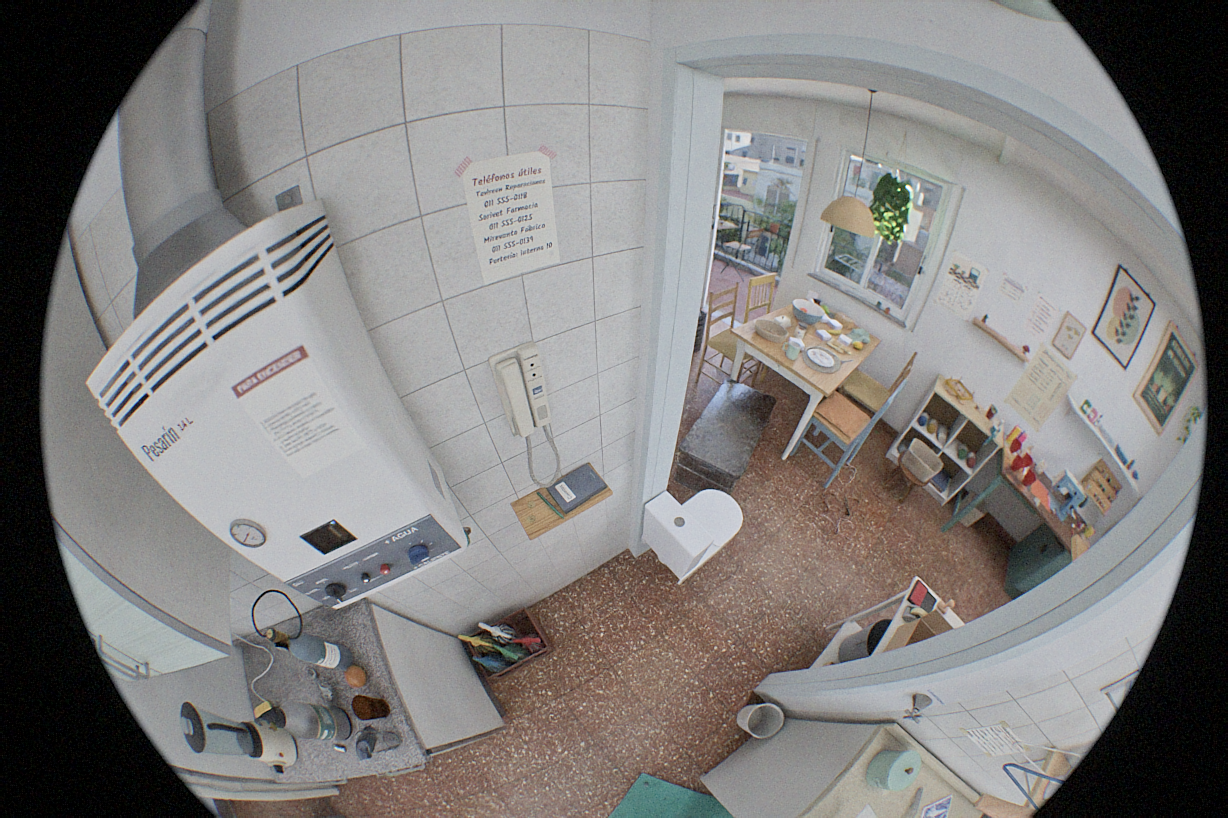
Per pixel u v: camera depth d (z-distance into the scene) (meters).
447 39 0.224
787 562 1.683
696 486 2.056
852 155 1.735
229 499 0.196
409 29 0.182
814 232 2.326
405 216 0.369
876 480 2.067
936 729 0.277
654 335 0.771
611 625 1.462
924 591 0.779
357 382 0.303
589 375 0.808
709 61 0.330
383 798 0.473
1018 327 1.120
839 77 0.247
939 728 0.270
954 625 0.641
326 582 0.357
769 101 1.926
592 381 0.826
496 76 0.306
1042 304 0.888
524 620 1.446
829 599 1.473
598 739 1.001
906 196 1.384
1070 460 0.821
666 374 0.866
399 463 0.369
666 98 0.419
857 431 1.853
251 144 0.143
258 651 0.420
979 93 0.089
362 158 0.276
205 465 0.161
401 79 0.233
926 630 0.610
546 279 0.587
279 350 0.197
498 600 1.261
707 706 1.118
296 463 0.256
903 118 1.174
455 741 0.580
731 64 0.327
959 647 0.307
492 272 0.512
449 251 0.446
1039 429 1.090
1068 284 0.641
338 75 0.171
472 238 0.457
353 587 0.403
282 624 0.514
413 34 0.191
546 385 0.742
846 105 1.463
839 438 1.831
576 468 1.007
